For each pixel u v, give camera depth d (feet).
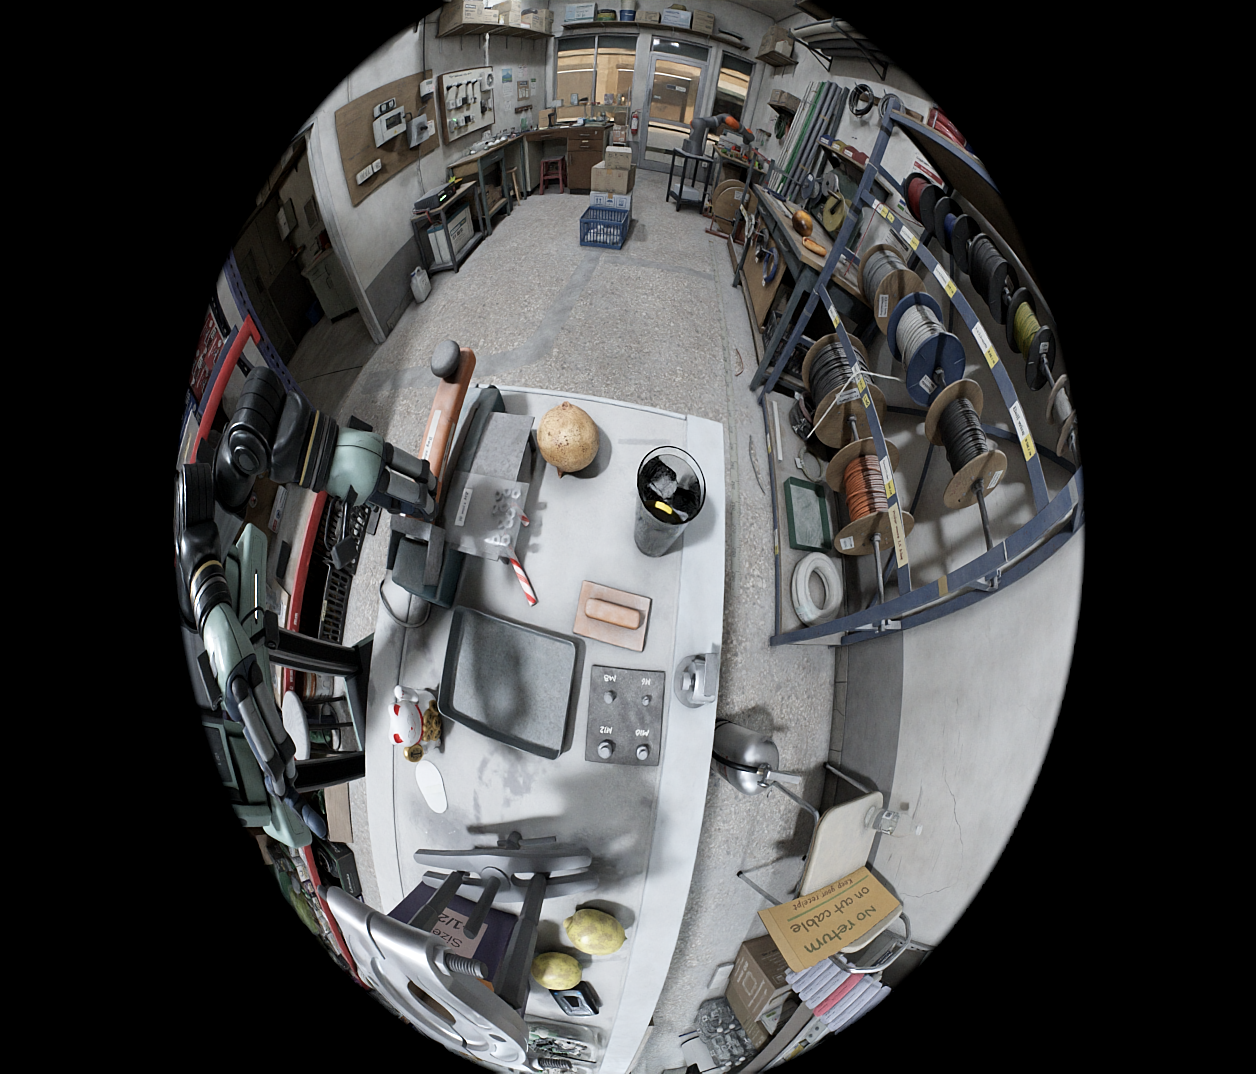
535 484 1.596
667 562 1.531
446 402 1.170
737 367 5.742
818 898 1.429
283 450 0.330
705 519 1.604
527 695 1.256
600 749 1.163
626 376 5.309
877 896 0.960
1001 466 0.865
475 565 1.425
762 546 4.503
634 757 1.196
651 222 7.967
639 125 8.749
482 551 1.251
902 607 1.690
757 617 4.138
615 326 5.762
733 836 3.052
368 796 0.862
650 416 1.808
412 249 5.117
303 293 4.782
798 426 5.000
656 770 1.204
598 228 6.903
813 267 3.042
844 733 3.282
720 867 2.866
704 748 1.234
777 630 3.878
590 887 0.714
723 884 2.749
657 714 1.269
